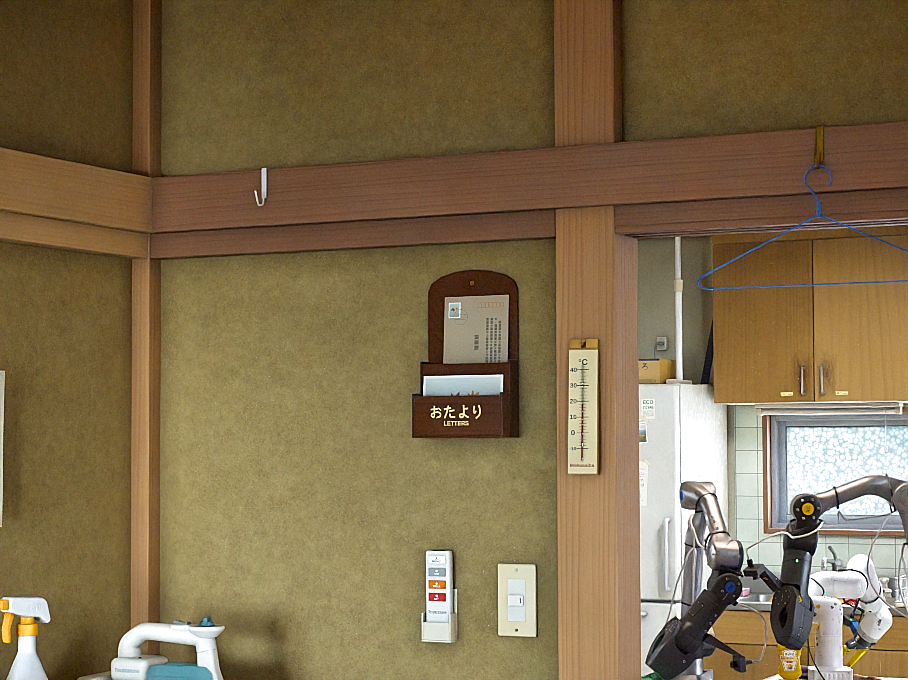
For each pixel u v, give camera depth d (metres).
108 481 3.584
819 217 3.097
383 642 3.443
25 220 3.337
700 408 8.488
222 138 3.635
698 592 4.716
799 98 3.156
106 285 3.594
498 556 3.354
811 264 8.324
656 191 3.197
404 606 3.428
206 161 3.649
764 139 3.121
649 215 3.222
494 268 3.380
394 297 3.463
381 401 3.466
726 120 3.208
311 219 3.480
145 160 3.663
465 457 3.389
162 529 3.656
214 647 3.280
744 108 3.196
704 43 3.231
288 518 3.539
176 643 3.632
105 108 3.606
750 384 8.418
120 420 3.622
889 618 6.234
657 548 8.222
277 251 3.532
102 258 3.586
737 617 8.213
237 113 3.623
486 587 3.361
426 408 3.351
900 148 3.025
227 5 3.643
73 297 3.507
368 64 3.506
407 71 3.471
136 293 3.659
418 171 3.390
